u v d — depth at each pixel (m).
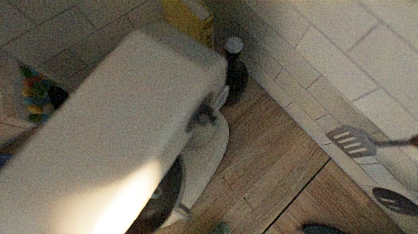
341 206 0.555
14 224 0.196
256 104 0.612
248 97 0.616
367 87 0.337
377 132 0.387
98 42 0.492
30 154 0.207
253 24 0.459
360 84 0.344
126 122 0.224
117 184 0.207
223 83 0.329
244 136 0.583
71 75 0.508
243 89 0.495
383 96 0.325
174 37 0.268
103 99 0.228
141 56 0.246
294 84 0.492
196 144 0.515
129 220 0.273
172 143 0.252
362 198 0.565
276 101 0.619
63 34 0.420
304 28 0.356
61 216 0.195
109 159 0.212
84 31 0.446
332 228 0.524
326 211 0.548
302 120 0.581
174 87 0.239
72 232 0.193
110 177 0.208
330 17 0.305
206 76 0.249
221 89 0.342
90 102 0.226
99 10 0.435
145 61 0.244
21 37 0.371
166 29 0.273
